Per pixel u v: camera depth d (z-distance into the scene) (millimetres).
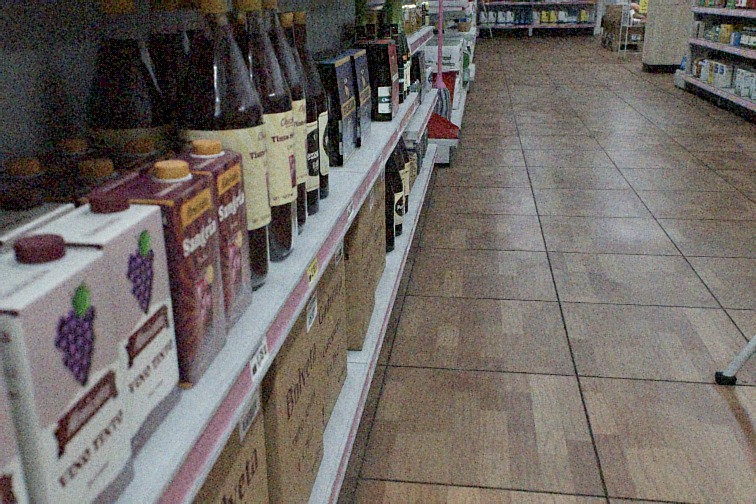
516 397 1680
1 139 752
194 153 741
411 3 2745
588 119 5252
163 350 584
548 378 1761
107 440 481
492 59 9891
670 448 1492
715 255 2559
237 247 757
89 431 458
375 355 1635
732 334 1977
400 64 2219
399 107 2192
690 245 2661
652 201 3214
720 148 4245
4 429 379
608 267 2459
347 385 1455
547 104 5964
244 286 785
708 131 4747
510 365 1824
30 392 402
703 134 4654
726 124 4976
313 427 1135
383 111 1944
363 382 1464
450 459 1461
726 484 1385
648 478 1401
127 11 782
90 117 796
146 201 590
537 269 2448
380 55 1913
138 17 1039
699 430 1552
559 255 2575
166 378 592
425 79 3401
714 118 5222
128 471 515
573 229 2852
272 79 877
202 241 647
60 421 427
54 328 418
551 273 2418
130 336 528
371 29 2204
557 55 10337
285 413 957
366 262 1620
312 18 2090
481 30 14875
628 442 1512
